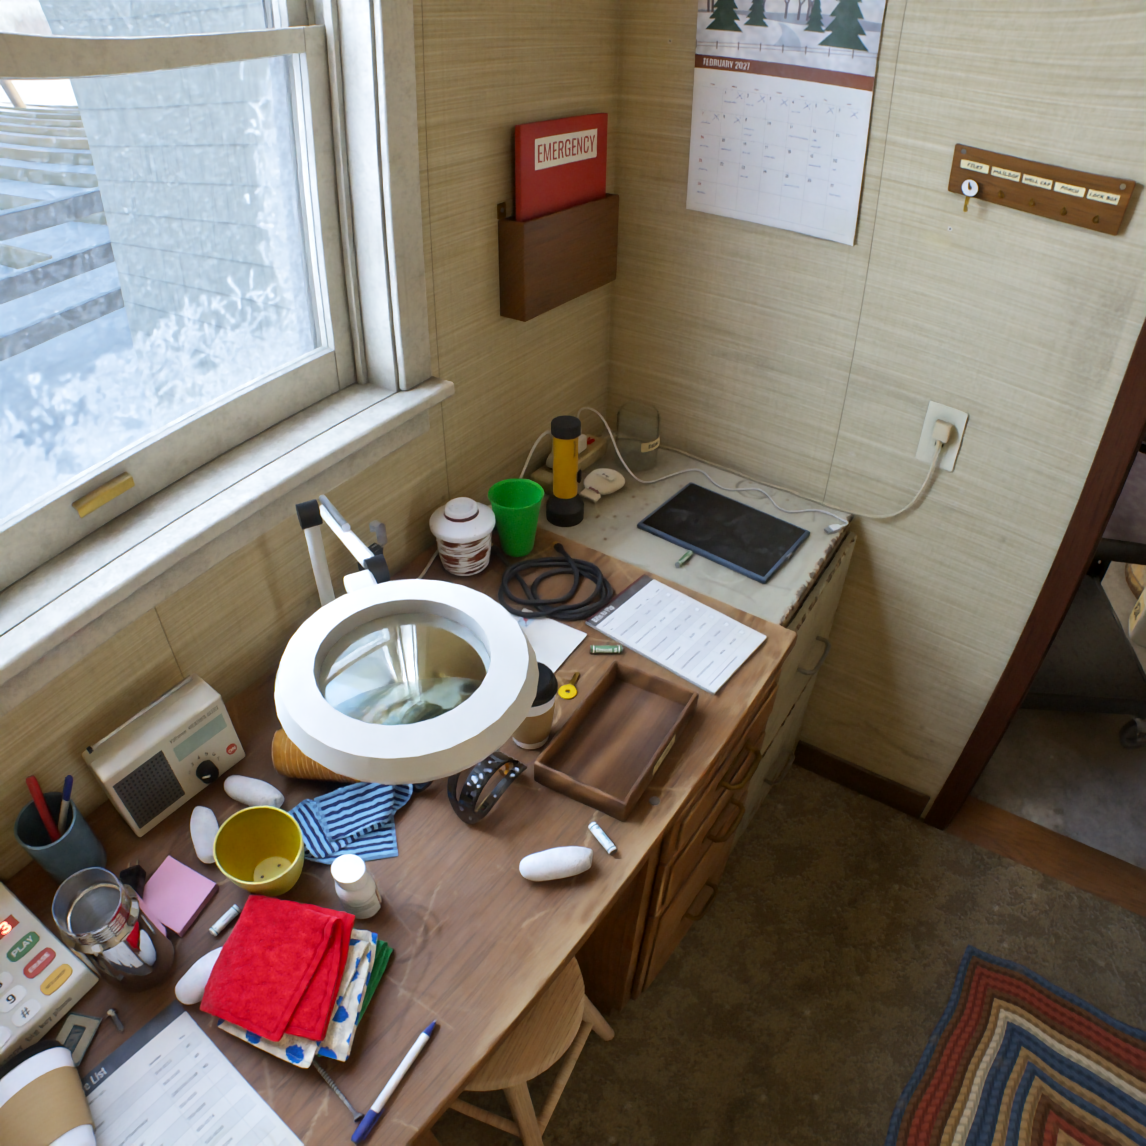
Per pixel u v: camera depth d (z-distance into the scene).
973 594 1.369
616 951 1.171
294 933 0.706
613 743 0.973
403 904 0.796
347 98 0.865
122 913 0.628
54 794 0.759
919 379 1.228
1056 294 1.016
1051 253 0.989
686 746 0.977
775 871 1.627
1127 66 0.824
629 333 1.511
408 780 0.501
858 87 1.014
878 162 1.070
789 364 1.356
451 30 0.888
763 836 1.701
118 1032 0.644
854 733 1.713
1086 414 1.079
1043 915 1.481
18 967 0.652
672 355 1.484
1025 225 0.991
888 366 1.249
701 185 1.253
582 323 1.444
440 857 0.846
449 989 0.720
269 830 0.819
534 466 1.492
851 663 1.620
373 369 1.106
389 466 1.152
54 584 0.760
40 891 0.756
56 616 0.720
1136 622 2.160
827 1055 1.283
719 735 0.991
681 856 1.039
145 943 0.655
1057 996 1.325
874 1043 1.294
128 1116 0.587
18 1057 0.571
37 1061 0.571
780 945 1.484
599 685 1.012
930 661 1.499
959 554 1.347
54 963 0.661
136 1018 0.657
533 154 1.086
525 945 0.764
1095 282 0.971
